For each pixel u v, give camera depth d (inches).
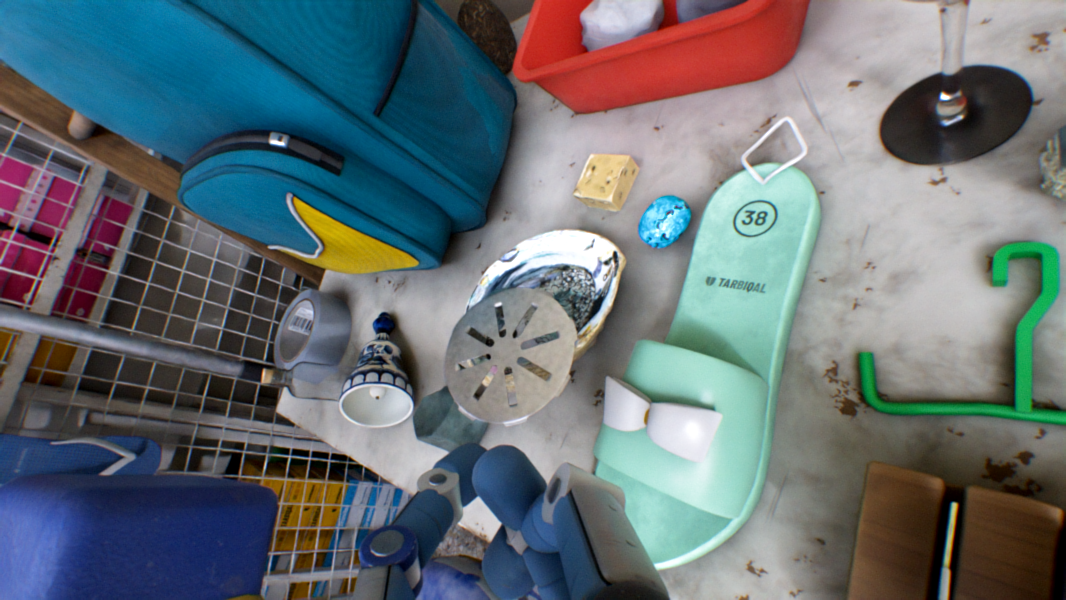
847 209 10.67
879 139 10.67
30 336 30.06
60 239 32.55
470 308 14.65
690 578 10.51
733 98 13.41
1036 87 9.16
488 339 16.12
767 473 10.16
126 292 42.81
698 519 10.28
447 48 15.43
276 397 70.60
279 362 23.75
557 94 16.08
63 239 32.39
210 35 11.19
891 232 9.99
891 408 8.94
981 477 8.09
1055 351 7.97
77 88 14.38
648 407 9.69
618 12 14.83
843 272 10.35
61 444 28.92
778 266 10.59
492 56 19.45
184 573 2.05
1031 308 8.09
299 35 12.11
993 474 8.01
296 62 12.22
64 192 35.30
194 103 13.28
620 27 14.86
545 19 16.18
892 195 10.18
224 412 50.18
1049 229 8.46
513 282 15.99
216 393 56.56
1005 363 8.31
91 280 35.99
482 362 14.61
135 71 12.44
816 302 10.52
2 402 28.48
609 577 3.59
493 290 16.00
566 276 14.90
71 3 10.69
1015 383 7.99
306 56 12.32
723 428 9.24
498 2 23.85
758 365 10.34
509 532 6.14
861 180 10.66
